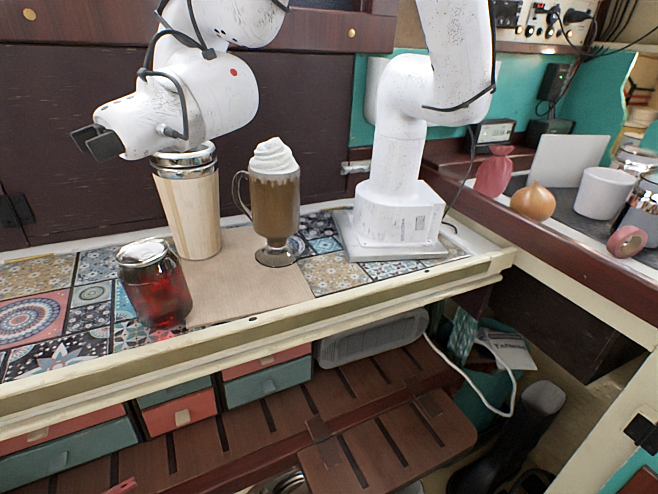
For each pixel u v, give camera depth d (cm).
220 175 63.9
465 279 58.9
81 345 40.7
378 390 72.3
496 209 64.1
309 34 58.0
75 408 39.1
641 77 106.4
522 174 88.7
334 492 55.9
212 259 55.9
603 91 87.3
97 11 45.6
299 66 60.5
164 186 47.8
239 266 54.7
